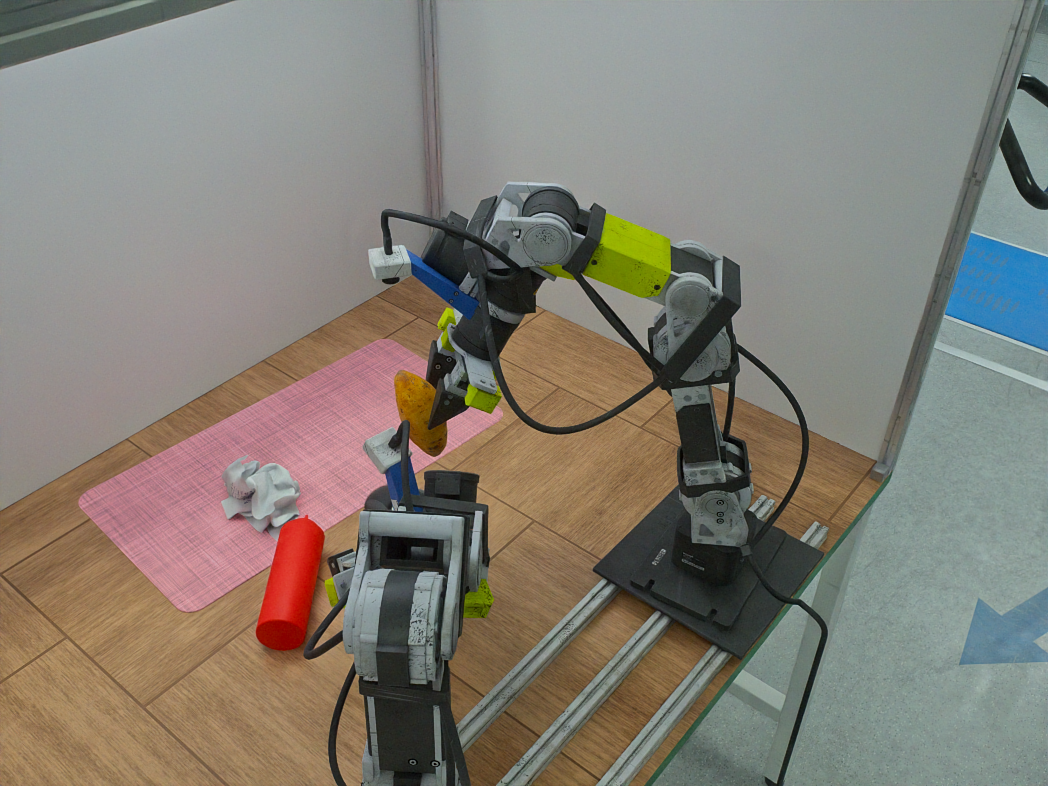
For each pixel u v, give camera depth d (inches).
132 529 51.82
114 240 51.65
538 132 61.22
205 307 58.07
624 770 40.71
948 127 45.54
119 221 51.44
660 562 48.68
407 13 61.18
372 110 62.13
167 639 46.50
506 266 38.72
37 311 49.87
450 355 43.57
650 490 54.61
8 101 44.68
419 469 55.61
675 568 48.40
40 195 47.58
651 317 62.42
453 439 57.61
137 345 55.40
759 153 52.28
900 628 85.92
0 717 43.20
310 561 47.95
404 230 68.96
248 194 57.22
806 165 50.90
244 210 57.46
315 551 48.64
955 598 88.57
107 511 52.81
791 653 83.75
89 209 49.86
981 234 139.26
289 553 47.81
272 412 59.31
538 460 56.39
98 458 56.10
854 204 50.23
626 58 54.73
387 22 60.21
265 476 52.30
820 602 62.14
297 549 48.03
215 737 42.56
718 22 50.29
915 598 88.51
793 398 43.87
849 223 50.89
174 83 50.74
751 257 55.62
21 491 53.33
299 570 47.14
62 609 47.79
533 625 47.37
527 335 65.87
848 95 47.80
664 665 45.69
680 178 56.16
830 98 48.44
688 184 56.01
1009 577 90.54
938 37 44.01
